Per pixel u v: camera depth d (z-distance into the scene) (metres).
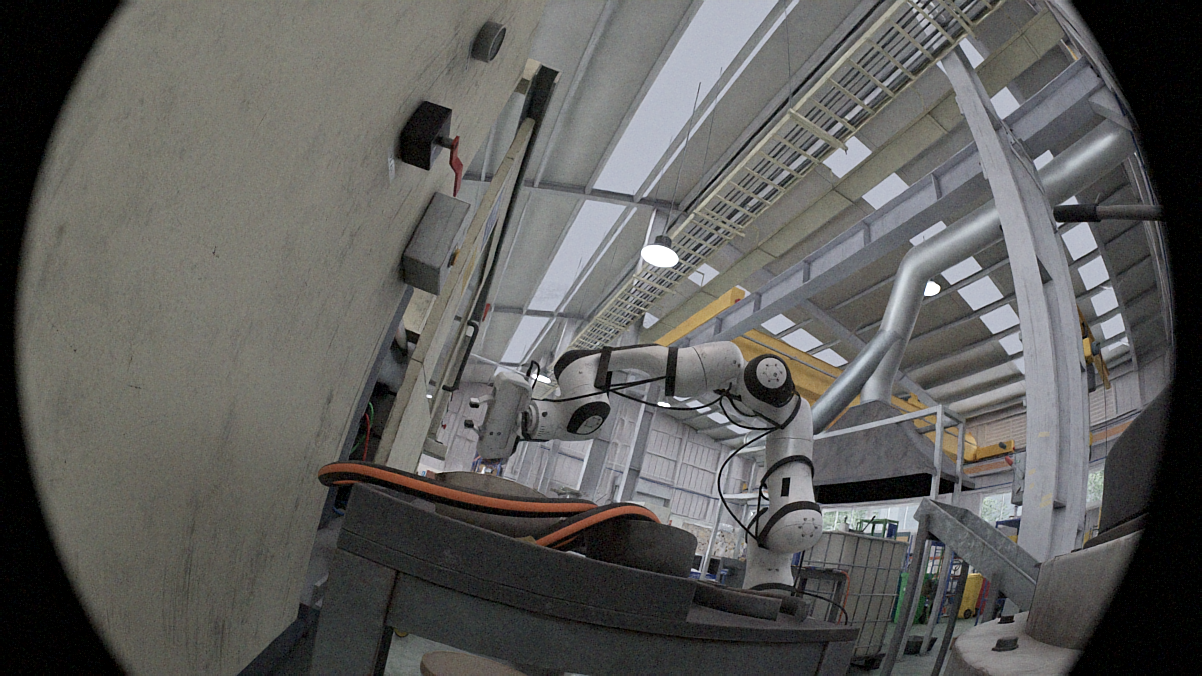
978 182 3.136
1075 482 1.496
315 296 0.439
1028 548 1.244
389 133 0.459
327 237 0.415
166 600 0.196
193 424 0.248
